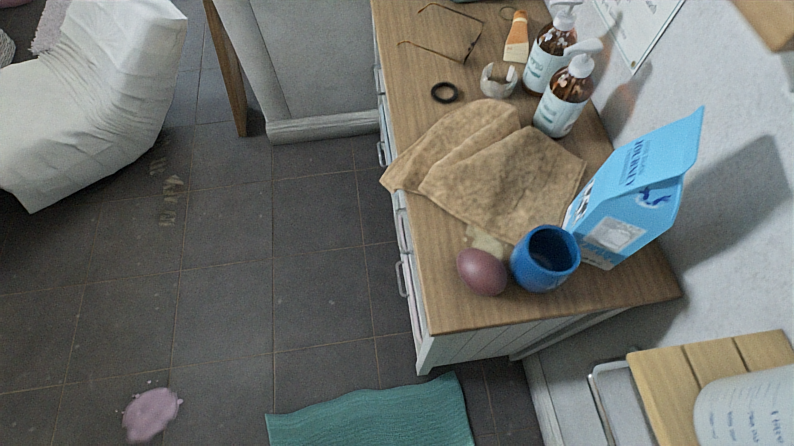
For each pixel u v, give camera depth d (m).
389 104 0.752
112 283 1.443
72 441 1.221
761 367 0.428
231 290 1.429
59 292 1.430
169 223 1.550
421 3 0.878
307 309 1.397
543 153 0.661
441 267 0.606
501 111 0.666
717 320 0.535
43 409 1.261
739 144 0.471
